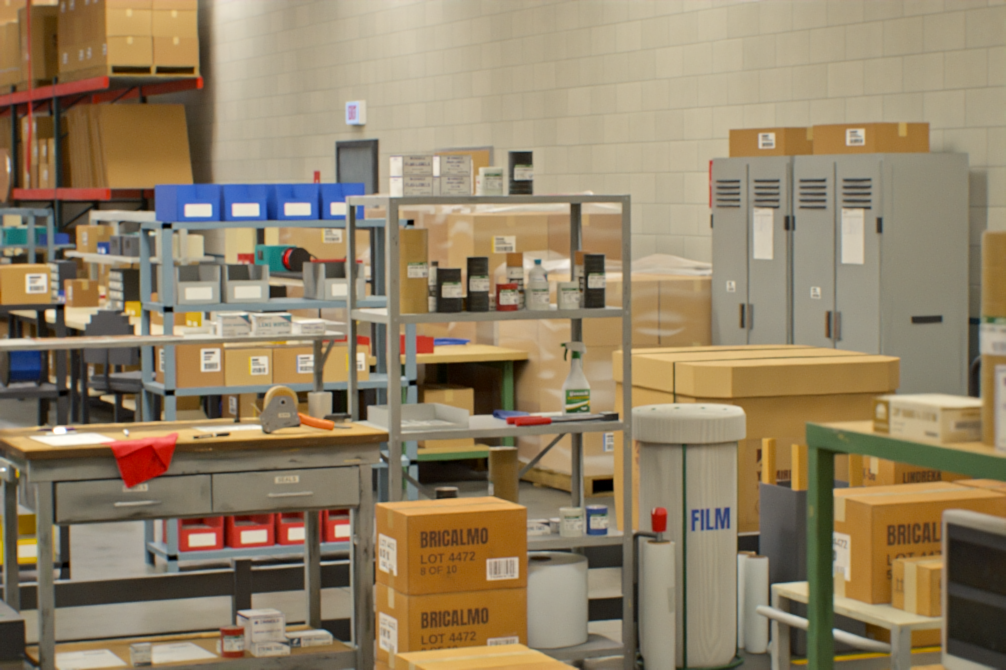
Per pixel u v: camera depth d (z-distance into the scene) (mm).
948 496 6119
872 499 6064
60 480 7659
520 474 8959
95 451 7659
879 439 3415
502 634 7633
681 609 8821
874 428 3486
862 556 6028
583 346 8830
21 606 8335
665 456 8809
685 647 8798
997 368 3207
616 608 9192
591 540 8587
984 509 6105
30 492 8009
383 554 7706
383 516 7696
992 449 3253
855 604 6014
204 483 7812
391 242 8238
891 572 6011
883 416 3463
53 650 7682
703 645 8834
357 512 8068
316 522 8581
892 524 6004
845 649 9163
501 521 7610
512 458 8768
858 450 3469
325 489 7968
